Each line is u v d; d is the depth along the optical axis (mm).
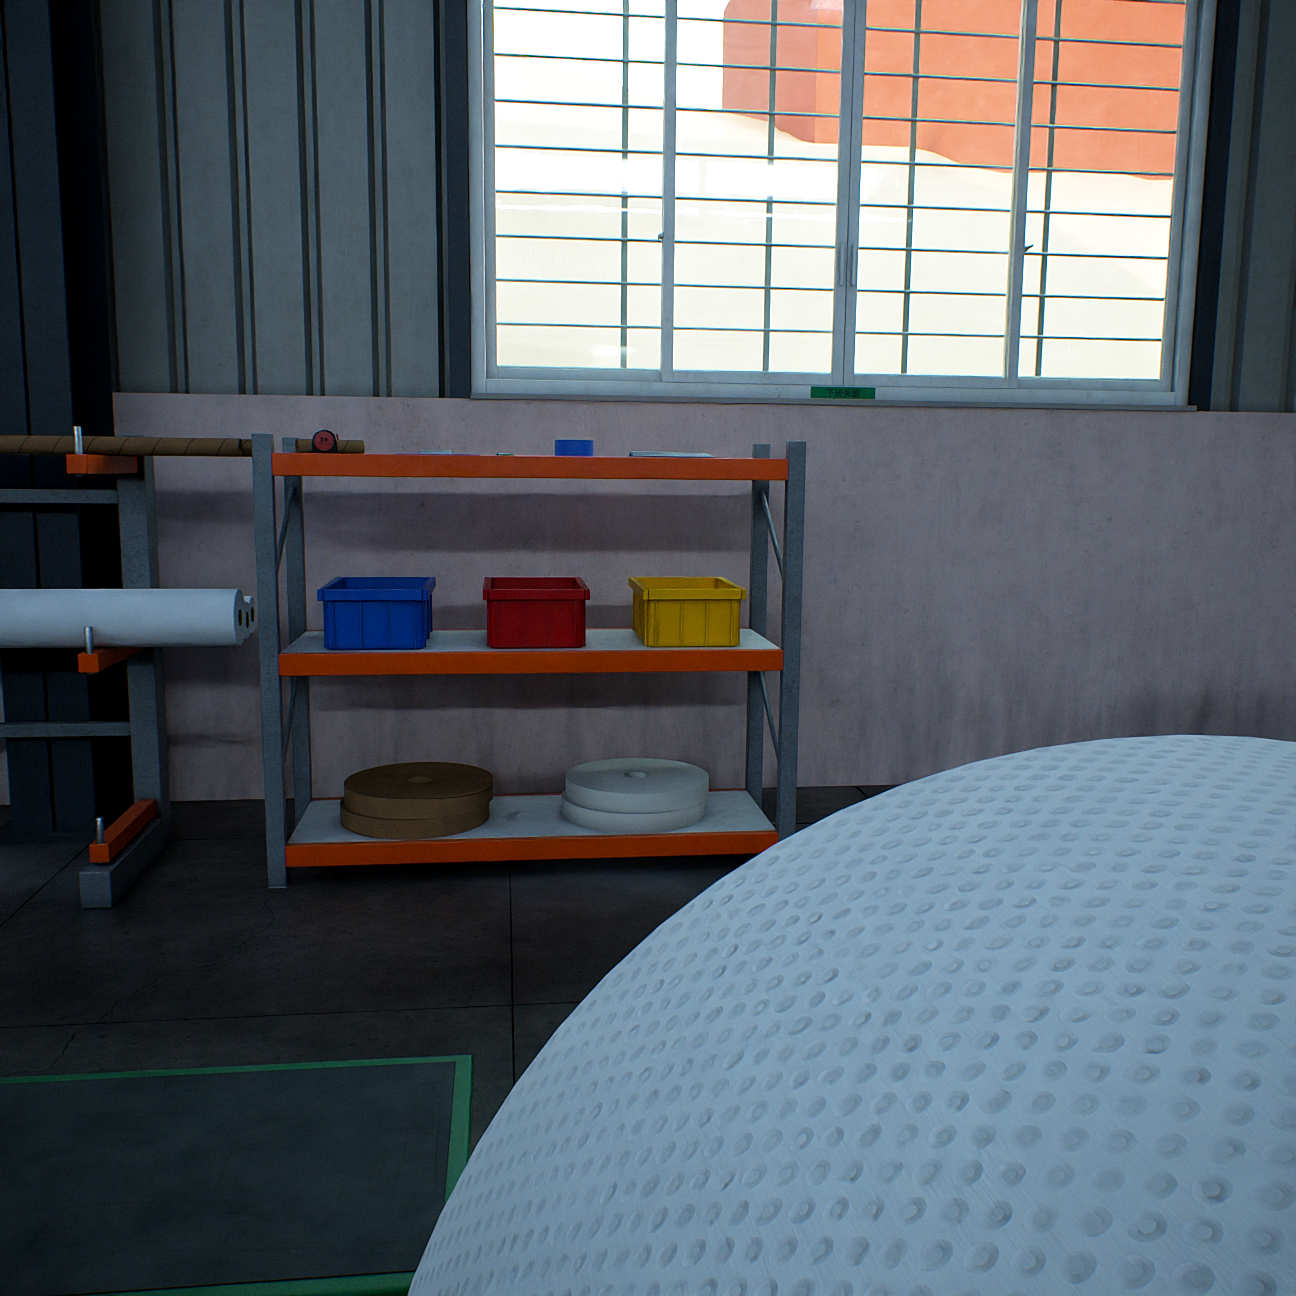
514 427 4189
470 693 4305
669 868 3573
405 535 4197
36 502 3538
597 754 4394
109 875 3196
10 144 3505
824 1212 118
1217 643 4633
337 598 3326
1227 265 4596
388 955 2918
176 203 4136
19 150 3510
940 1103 122
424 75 4147
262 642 3270
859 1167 120
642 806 3508
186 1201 1652
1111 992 126
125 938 3005
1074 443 4447
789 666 3462
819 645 4438
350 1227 1600
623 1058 173
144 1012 2602
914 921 157
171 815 4056
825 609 4421
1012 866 160
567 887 3403
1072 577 4521
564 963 2882
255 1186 1688
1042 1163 108
